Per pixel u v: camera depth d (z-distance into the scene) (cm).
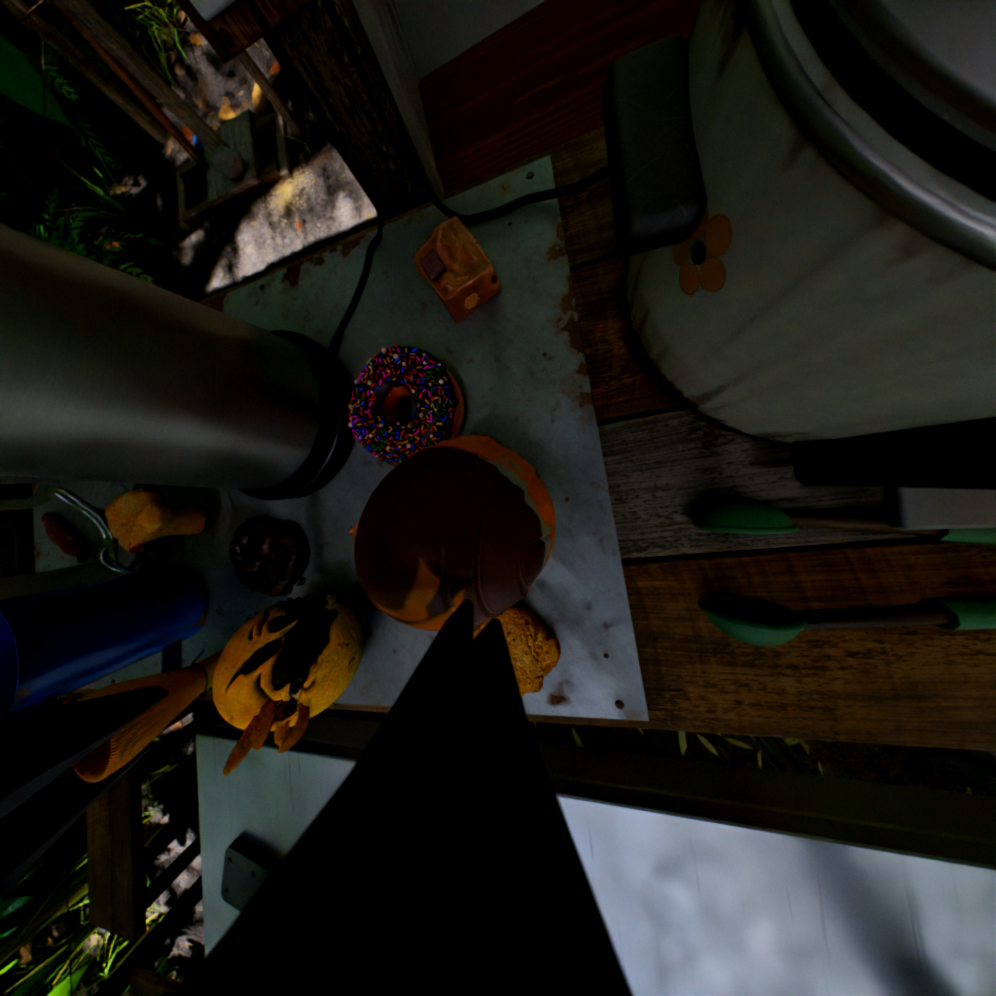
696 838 22.4
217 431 17.9
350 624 22.5
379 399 22.1
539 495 13.9
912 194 5.7
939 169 5.9
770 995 21.0
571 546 21.8
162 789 138.7
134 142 160.8
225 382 17.6
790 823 21.6
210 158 128.3
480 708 6.5
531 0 46.3
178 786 137.7
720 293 10.7
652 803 23.8
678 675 19.8
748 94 7.2
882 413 10.2
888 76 5.8
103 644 23.9
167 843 106.9
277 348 21.8
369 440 21.3
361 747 32.5
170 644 29.1
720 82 7.9
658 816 23.1
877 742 17.1
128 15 139.1
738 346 11.5
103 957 136.0
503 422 23.4
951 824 20.7
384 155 27.8
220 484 21.5
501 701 6.1
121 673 34.8
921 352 7.6
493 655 7.3
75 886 127.5
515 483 12.2
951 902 18.7
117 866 89.0
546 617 22.1
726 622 16.1
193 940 133.5
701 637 19.5
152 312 14.9
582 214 22.5
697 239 10.5
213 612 31.1
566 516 21.9
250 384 18.9
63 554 38.6
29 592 29.3
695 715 19.5
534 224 23.3
